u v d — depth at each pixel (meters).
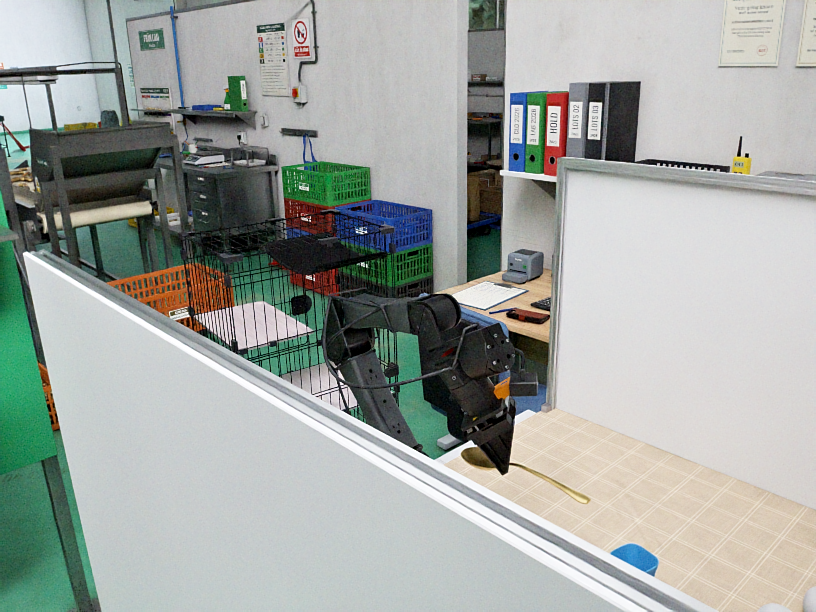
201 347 0.545
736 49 2.433
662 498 1.382
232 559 0.576
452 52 4.357
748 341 1.349
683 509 1.346
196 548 0.636
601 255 1.549
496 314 2.714
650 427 1.563
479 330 1.013
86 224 3.854
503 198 3.385
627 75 2.763
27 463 1.982
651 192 1.424
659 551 1.233
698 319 1.415
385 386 1.066
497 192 7.215
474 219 6.779
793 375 1.300
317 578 0.468
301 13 5.357
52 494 2.066
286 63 5.638
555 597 0.302
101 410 0.756
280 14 5.555
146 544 0.756
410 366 4.045
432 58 4.491
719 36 2.469
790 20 2.289
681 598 0.279
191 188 6.078
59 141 3.256
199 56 6.649
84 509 0.941
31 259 0.823
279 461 0.466
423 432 3.320
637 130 2.790
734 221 1.313
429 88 4.575
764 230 1.276
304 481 0.447
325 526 0.441
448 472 0.371
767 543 1.242
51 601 2.296
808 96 2.307
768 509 1.337
